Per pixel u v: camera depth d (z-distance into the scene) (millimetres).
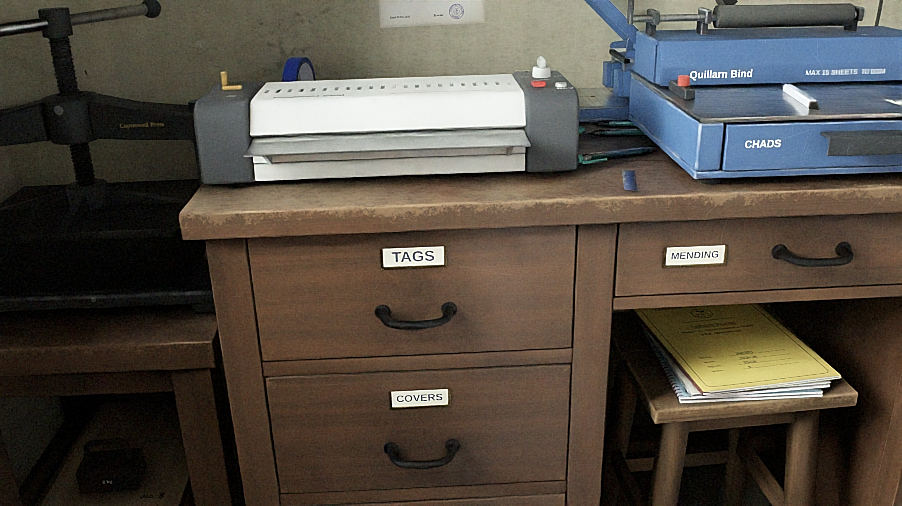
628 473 1418
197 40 1450
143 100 1486
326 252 998
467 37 1470
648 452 1520
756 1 1468
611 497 1529
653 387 1198
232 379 1060
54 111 1204
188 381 1195
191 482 1264
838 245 1024
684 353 1233
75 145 1252
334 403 1081
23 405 1524
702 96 1064
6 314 1252
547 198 964
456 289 1025
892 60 1115
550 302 1038
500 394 1087
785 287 1046
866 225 1018
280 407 1079
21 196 1357
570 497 1158
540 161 1027
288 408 1081
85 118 1222
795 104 1009
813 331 1459
